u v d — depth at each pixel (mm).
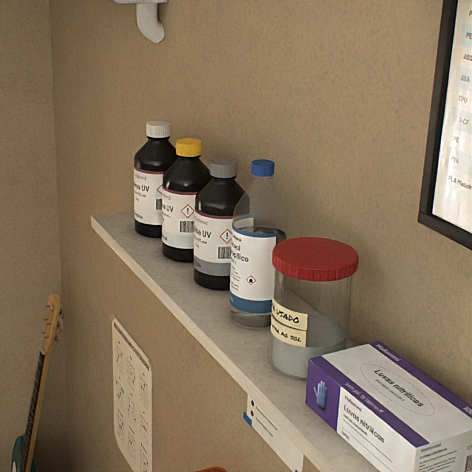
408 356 1204
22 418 3018
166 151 1632
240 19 1513
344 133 1271
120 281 2327
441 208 1085
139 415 2331
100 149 2328
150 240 1667
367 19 1184
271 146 1475
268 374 1218
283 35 1390
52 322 2694
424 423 995
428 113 1096
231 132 1605
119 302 2360
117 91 2142
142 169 1632
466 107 1020
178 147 1524
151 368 2188
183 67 1761
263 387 1185
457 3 1009
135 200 1673
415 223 1150
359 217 1266
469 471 1013
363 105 1219
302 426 1101
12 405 2983
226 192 1417
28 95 2646
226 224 1419
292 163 1419
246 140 1555
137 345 2265
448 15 1012
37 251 2832
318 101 1323
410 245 1166
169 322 2033
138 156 1638
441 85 1040
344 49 1242
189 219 1538
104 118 2262
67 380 3017
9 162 2690
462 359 1101
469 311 1077
